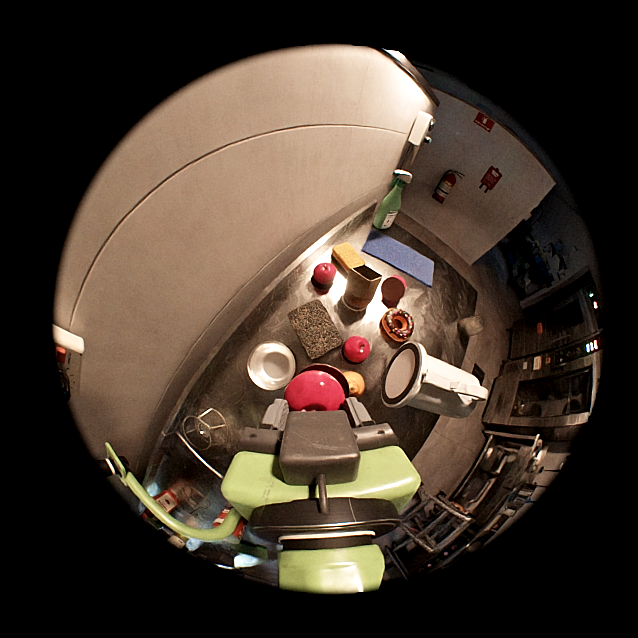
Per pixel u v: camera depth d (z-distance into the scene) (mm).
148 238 107
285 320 440
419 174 1386
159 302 178
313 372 166
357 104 143
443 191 1279
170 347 244
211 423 321
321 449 50
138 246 98
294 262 432
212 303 311
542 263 1083
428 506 785
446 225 1741
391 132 305
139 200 62
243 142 119
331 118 162
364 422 101
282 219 333
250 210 241
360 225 593
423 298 516
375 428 87
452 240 1851
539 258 1112
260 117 94
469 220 1420
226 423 329
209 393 349
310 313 429
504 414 899
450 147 796
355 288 401
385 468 54
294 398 147
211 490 229
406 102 162
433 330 482
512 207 785
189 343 300
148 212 85
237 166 149
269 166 192
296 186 283
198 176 113
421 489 775
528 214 642
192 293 242
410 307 497
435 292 533
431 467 997
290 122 131
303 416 73
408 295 511
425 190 1532
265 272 426
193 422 310
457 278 579
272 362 400
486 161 619
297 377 162
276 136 144
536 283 1525
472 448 1056
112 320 91
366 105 152
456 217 1534
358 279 388
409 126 313
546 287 1204
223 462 285
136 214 69
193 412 320
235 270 318
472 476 760
